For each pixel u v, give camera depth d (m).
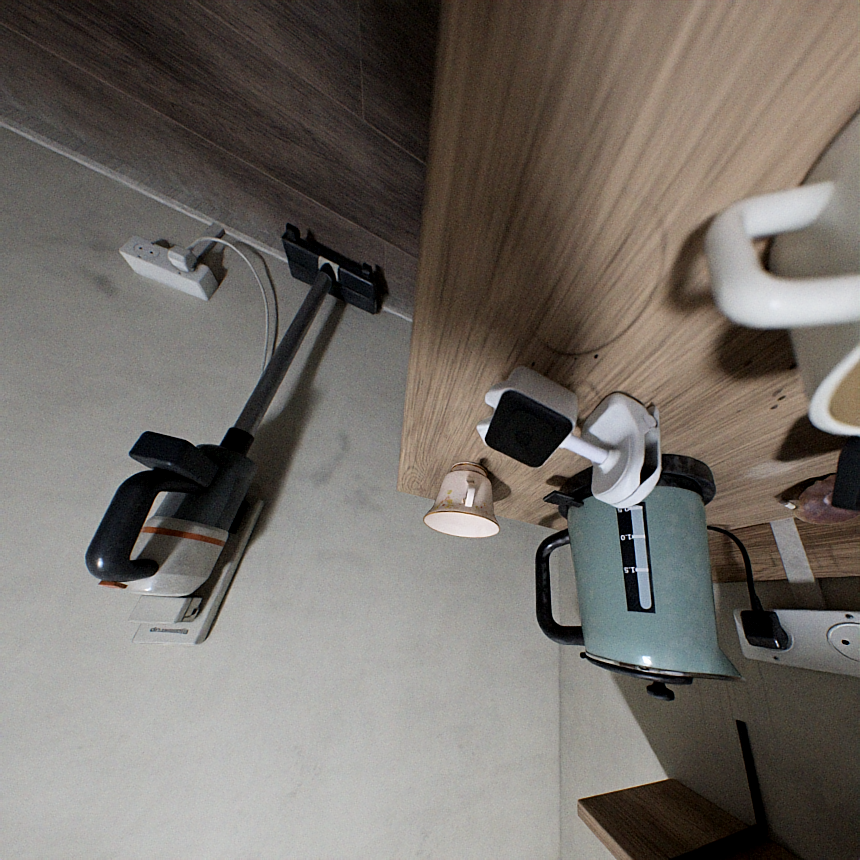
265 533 0.560
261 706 0.482
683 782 0.420
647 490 0.165
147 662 0.441
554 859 0.605
